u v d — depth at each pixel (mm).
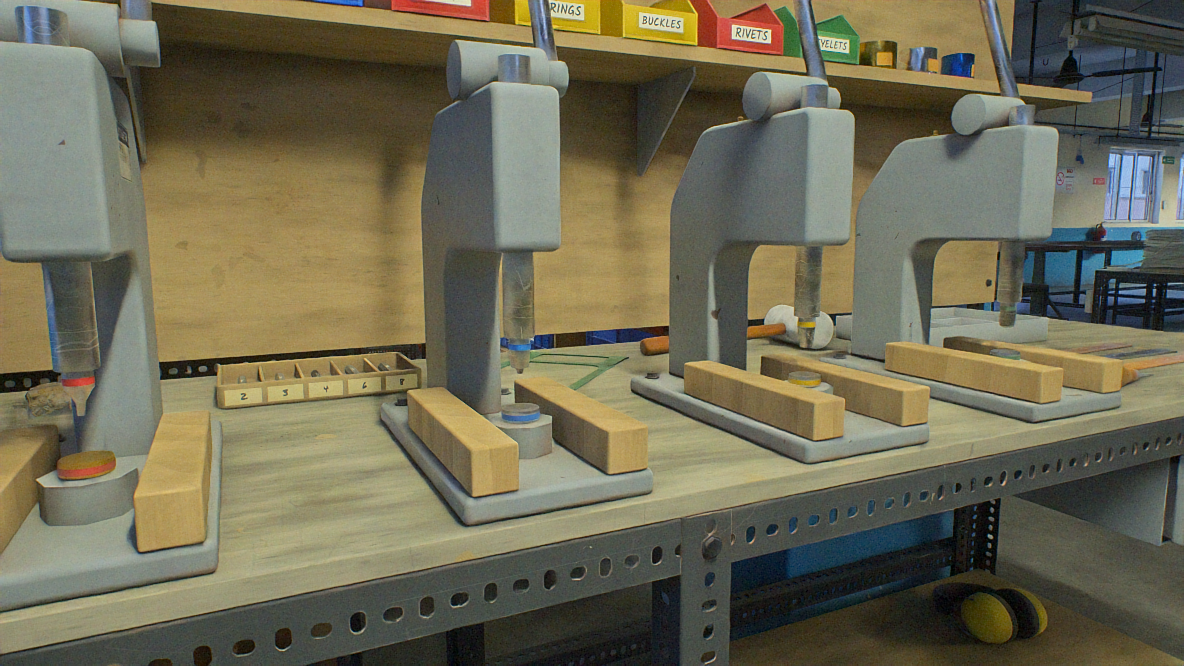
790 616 1484
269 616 395
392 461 575
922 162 810
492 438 463
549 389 600
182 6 704
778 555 1490
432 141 620
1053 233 11497
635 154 1127
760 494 531
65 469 413
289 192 927
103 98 409
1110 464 715
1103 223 11815
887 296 865
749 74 1036
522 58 497
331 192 948
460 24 816
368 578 416
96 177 392
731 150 685
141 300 525
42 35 386
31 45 376
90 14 416
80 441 518
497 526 450
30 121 376
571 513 470
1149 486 813
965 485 627
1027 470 660
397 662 1703
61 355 407
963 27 1390
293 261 938
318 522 457
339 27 781
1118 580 2078
